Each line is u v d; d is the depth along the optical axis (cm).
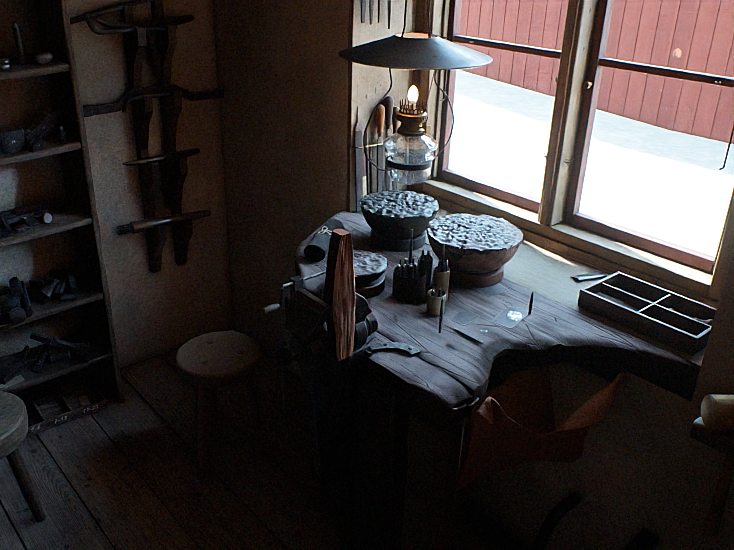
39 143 240.9
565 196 228.2
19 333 284.2
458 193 256.1
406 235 221.3
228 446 273.9
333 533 235.6
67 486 252.0
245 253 324.4
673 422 177.4
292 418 291.6
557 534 218.9
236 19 279.3
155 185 289.6
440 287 191.6
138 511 242.1
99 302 280.6
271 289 314.8
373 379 169.8
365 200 226.1
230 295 346.8
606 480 198.6
